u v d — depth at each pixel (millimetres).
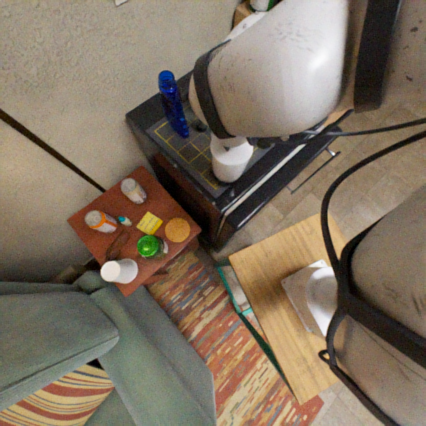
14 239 678
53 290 580
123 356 570
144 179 791
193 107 220
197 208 685
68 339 415
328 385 411
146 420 530
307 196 1424
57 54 409
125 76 530
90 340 458
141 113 566
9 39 357
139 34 484
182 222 740
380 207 1416
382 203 1425
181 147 534
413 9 91
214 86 164
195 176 511
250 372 1108
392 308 82
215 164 400
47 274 981
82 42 422
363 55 104
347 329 123
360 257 100
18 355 327
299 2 109
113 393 710
